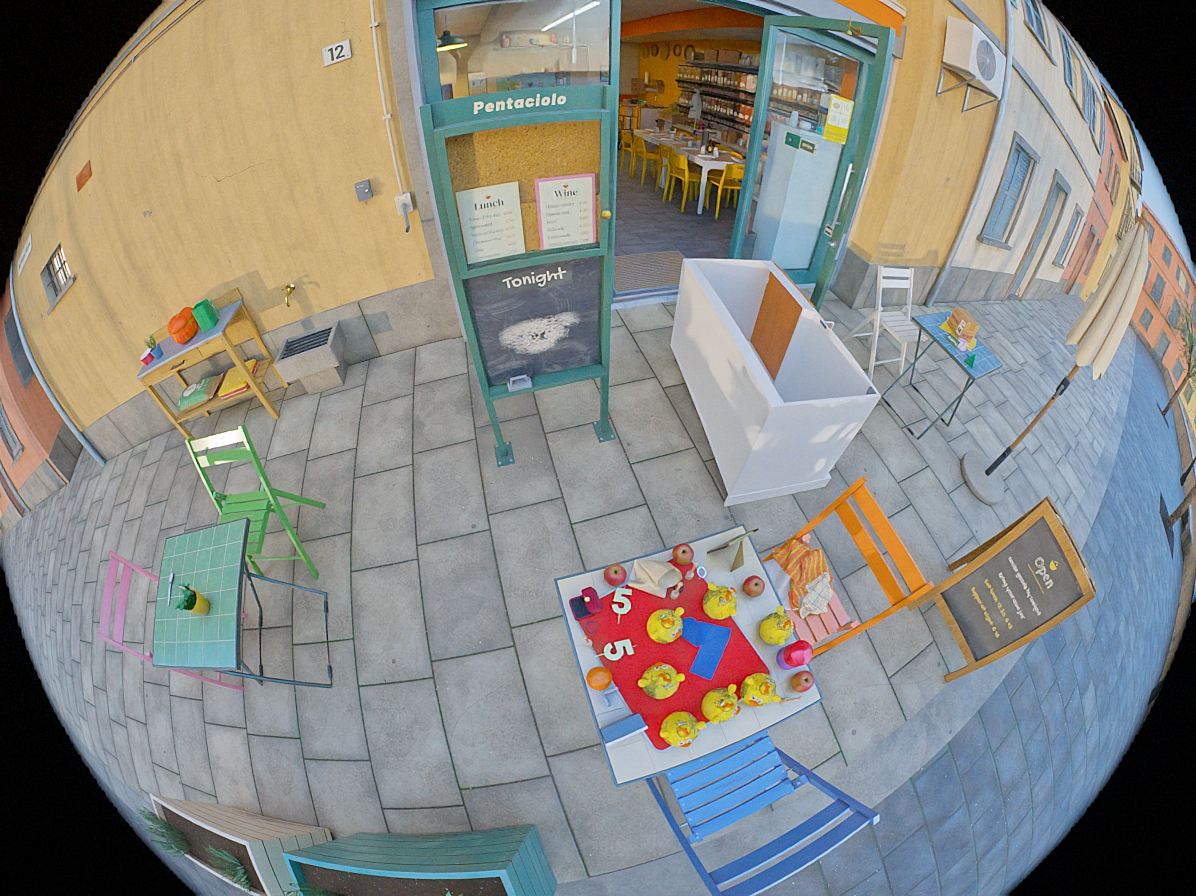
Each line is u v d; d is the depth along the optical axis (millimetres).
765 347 2533
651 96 7761
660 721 825
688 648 947
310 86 1236
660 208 4711
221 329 1735
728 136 5311
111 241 1007
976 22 859
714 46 4966
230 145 1221
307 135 1453
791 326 2176
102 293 1172
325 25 982
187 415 1995
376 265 2277
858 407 1541
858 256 3029
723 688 831
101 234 896
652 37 5733
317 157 1584
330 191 1779
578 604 1009
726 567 1097
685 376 2483
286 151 1457
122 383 1734
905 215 2593
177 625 795
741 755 929
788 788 834
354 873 508
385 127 1634
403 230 2174
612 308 3135
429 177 1886
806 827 600
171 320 1552
